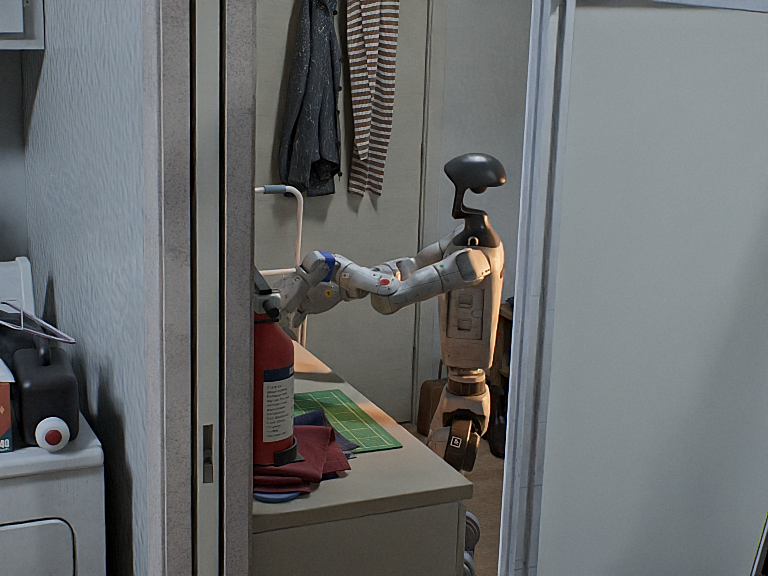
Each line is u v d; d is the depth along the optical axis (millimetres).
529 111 1810
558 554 2026
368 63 4511
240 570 2262
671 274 1981
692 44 1895
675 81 1899
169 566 2205
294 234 4698
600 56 1839
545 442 1916
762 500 2167
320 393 2985
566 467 1991
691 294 2005
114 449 2498
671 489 2084
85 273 2615
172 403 2136
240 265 2125
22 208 3178
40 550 2326
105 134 2368
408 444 2718
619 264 1938
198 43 2009
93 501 2348
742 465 2131
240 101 2058
